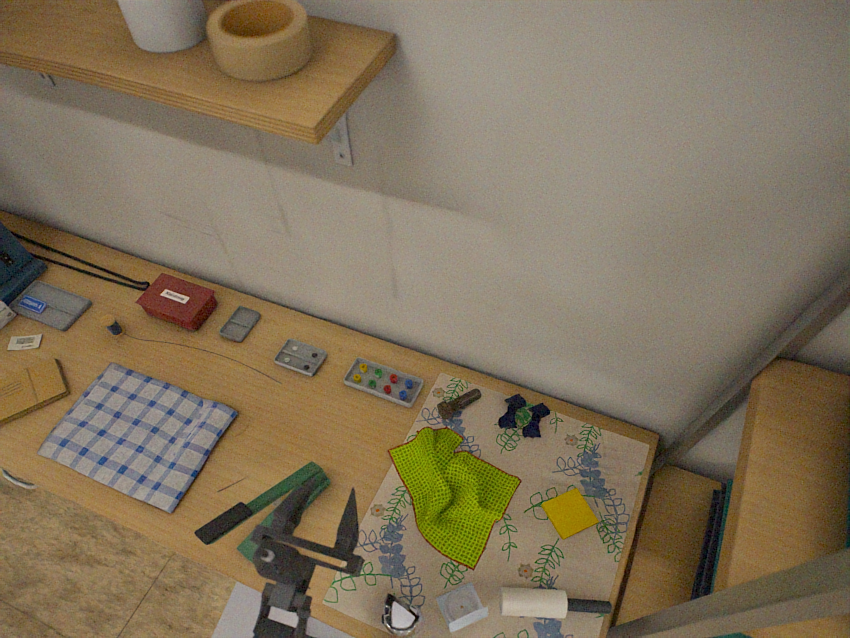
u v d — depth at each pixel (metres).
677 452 0.949
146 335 1.058
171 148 0.828
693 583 0.888
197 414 0.955
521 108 0.553
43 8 0.586
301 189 0.787
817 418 0.629
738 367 0.736
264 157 0.762
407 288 0.886
